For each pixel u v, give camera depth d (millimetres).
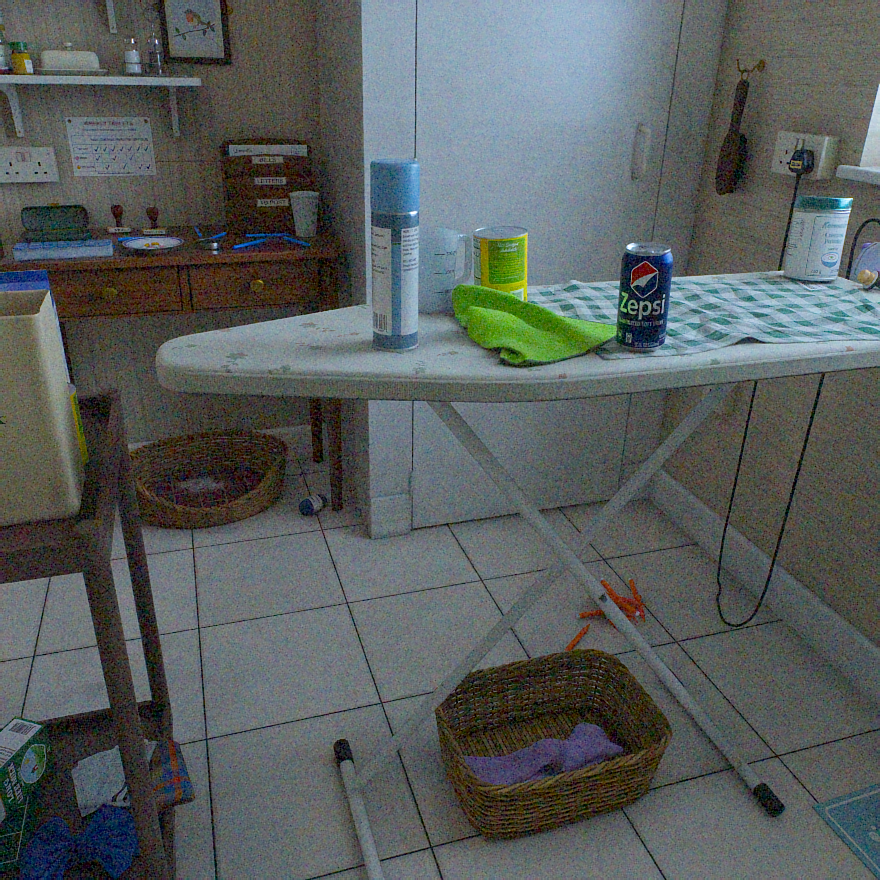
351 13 1767
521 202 1967
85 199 2177
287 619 1915
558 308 1130
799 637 1894
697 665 1800
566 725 1612
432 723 1624
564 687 1726
